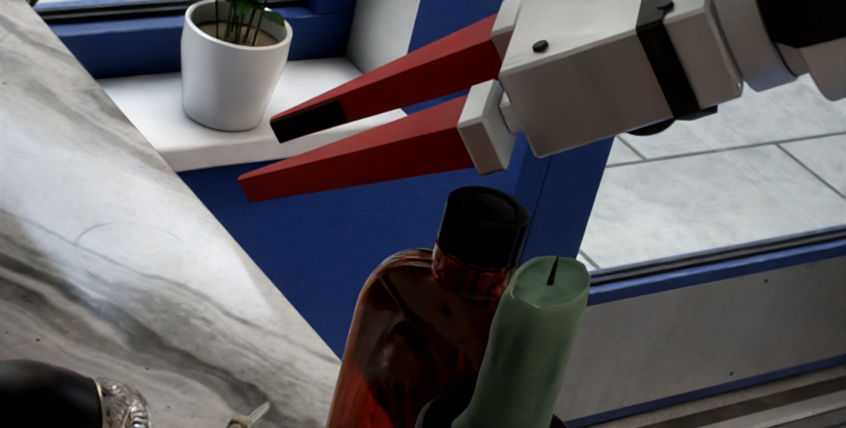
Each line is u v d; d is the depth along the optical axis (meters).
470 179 2.151
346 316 2.162
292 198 2.016
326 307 2.135
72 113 1.138
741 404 2.696
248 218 1.997
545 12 0.743
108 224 1.046
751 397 2.716
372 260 2.135
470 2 2.003
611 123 0.712
